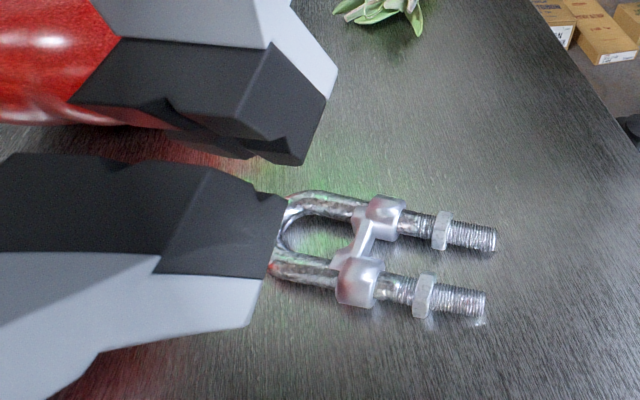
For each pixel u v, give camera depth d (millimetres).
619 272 168
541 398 127
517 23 281
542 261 164
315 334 123
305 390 112
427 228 150
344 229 151
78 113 131
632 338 149
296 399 110
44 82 124
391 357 124
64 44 124
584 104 239
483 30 266
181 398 105
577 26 837
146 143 152
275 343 118
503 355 134
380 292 129
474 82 229
